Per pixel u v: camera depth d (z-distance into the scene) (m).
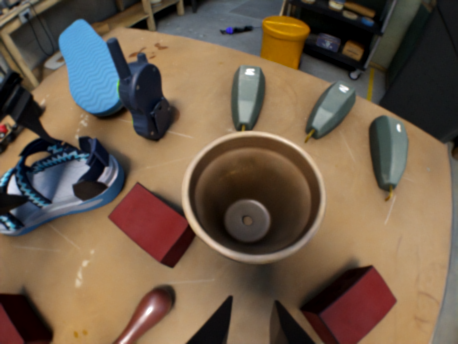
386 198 0.257
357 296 0.162
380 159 0.270
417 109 0.983
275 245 0.169
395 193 0.269
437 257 0.218
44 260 0.219
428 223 0.244
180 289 0.214
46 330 0.173
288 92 0.365
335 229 0.246
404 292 0.201
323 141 0.312
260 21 2.190
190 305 0.206
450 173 1.205
